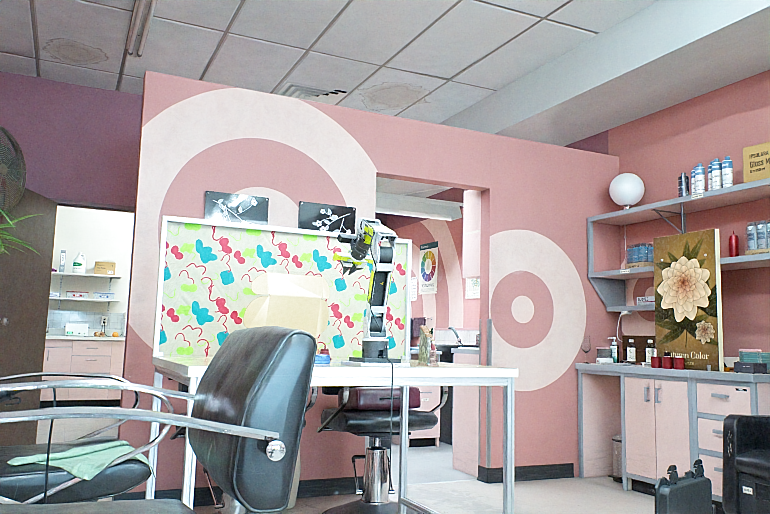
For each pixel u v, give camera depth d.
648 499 4.322
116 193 5.970
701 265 4.221
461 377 2.437
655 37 4.231
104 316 9.411
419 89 5.799
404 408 3.274
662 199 5.040
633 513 3.946
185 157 3.997
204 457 1.132
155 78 3.969
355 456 3.788
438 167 4.735
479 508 3.944
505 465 2.502
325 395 4.223
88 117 5.934
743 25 3.768
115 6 4.501
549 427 4.924
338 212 4.352
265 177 4.193
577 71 4.868
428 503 4.029
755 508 3.338
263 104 4.234
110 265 9.267
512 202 4.977
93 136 5.936
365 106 6.251
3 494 1.731
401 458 3.245
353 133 4.479
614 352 5.009
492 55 5.087
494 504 4.053
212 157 4.065
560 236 5.137
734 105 4.556
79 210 9.447
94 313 9.393
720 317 4.101
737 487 3.418
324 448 4.188
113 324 9.482
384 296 2.430
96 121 5.958
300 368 0.999
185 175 3.987
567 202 5.198
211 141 4.072
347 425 3.386
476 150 4.886
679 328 4.334
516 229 4.969
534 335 4.946
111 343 8.904
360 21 4.592
